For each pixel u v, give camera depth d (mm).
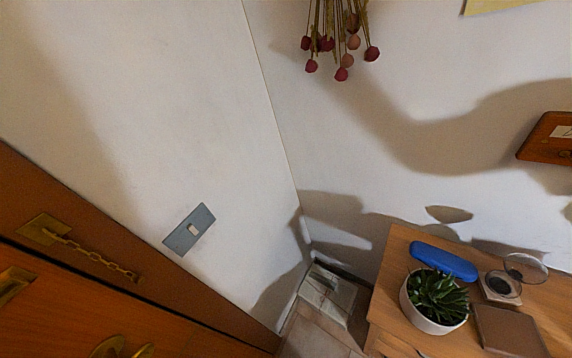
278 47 504
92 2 277
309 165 754
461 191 507
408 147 502
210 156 493
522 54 306
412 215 651
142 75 342
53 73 261
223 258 610
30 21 239
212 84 457
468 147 431
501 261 546
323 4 395
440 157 477
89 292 331
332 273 1225
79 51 276
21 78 242
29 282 270
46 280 285
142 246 389
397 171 567
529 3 268
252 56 539
